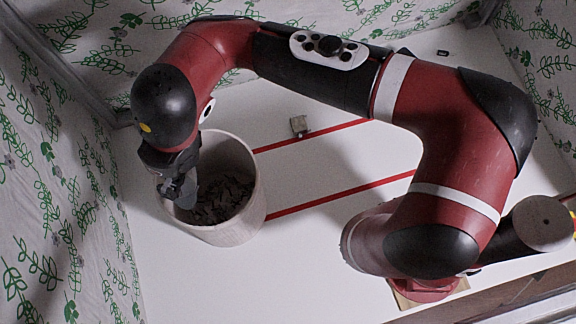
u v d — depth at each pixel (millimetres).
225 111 1335
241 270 1187
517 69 1352
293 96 1349
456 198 447
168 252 1204
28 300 665
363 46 541
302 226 1223
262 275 1182
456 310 1982
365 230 643
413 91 504
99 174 1121
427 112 500
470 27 1406
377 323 1142
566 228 595
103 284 946
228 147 1066
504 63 1377
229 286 1174
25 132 810
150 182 1267
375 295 1164
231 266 1191
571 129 1208
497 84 480
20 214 713
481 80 485
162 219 1233
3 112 756
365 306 1155
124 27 981
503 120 459
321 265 1189
